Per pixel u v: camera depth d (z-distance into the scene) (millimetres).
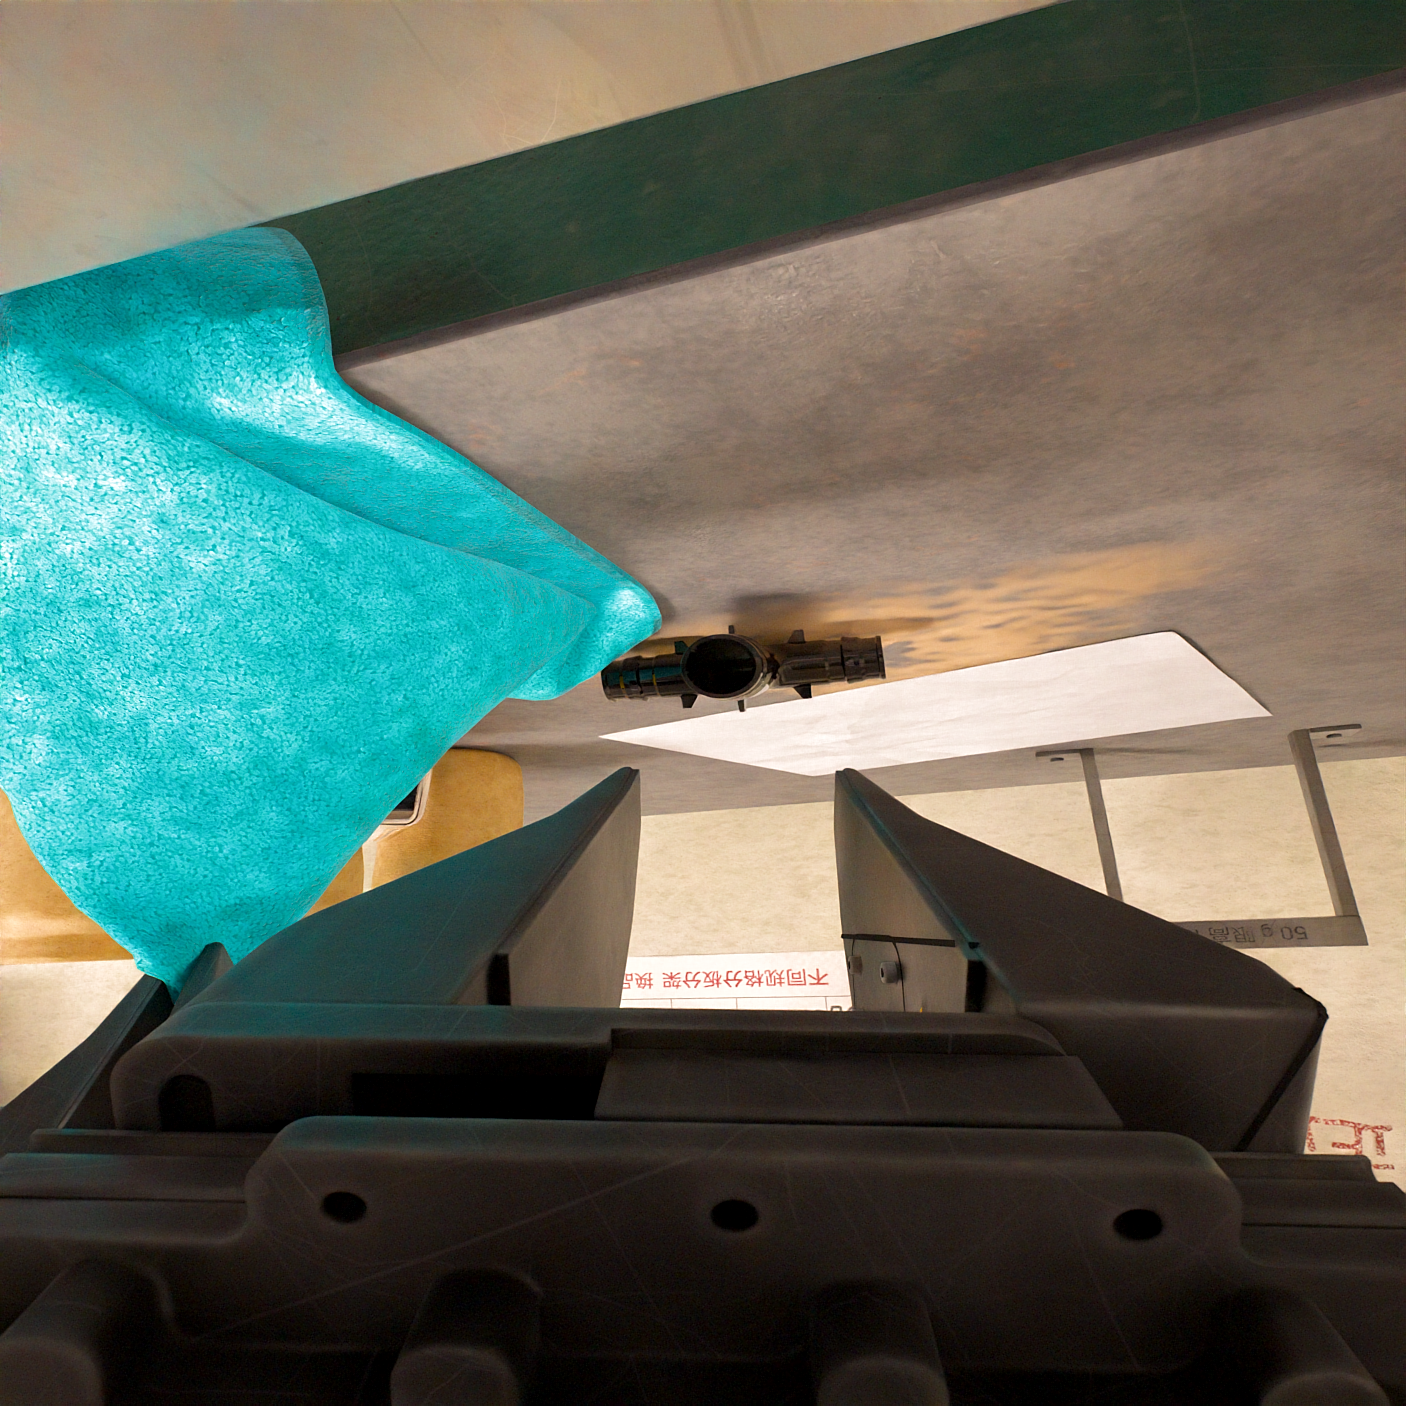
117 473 186
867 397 196
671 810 859
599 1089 65
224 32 103
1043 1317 52
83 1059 181
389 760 225
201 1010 67
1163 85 173
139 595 197
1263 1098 68
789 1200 51
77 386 178
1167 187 142
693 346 177
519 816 548
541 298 209
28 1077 1075
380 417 190
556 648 273
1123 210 146
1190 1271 51
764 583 300
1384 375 195
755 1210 52
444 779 523
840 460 222
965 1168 50
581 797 125
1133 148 138
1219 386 197
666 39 106
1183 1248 51
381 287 228
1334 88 130
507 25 103
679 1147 51
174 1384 52
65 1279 52
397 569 218
